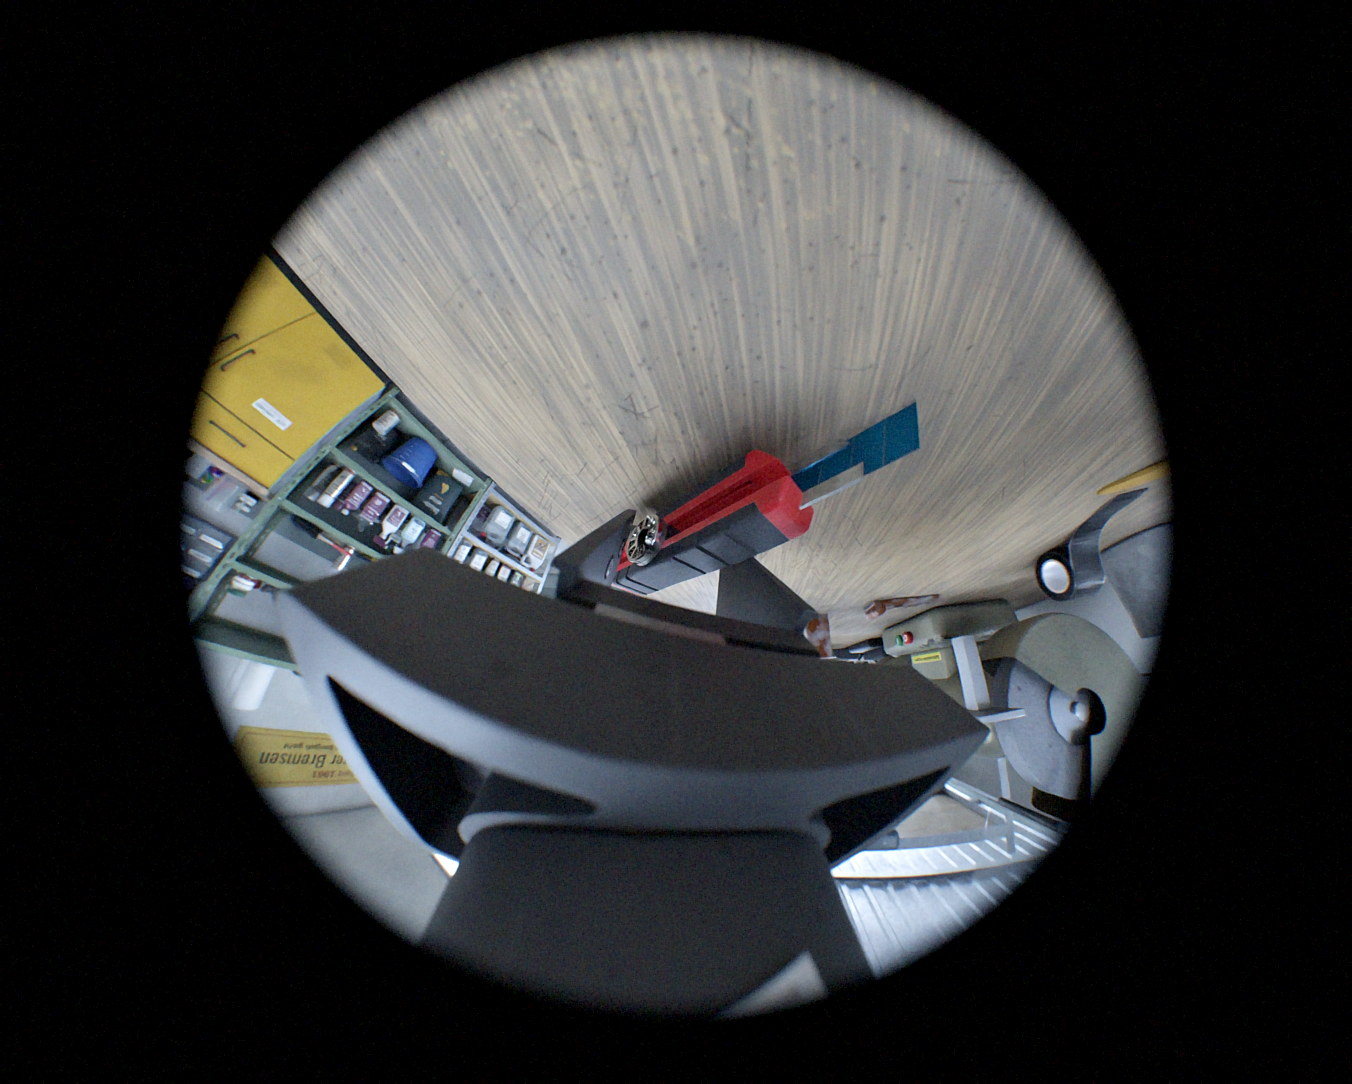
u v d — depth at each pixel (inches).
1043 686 3.40
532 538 79.65
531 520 81.08
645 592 5.00
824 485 2.58
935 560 5.15
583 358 2.46
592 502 5.03
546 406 3.08
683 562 3.81
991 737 4.56
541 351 2.38
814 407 2.61
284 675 17.57
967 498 3.14
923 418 2.30
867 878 16.88
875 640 16.88
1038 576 4.05
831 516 4.34
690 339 2.20
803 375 2.31
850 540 4.94
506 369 2.57
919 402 2.15
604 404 3.01
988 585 6.19
